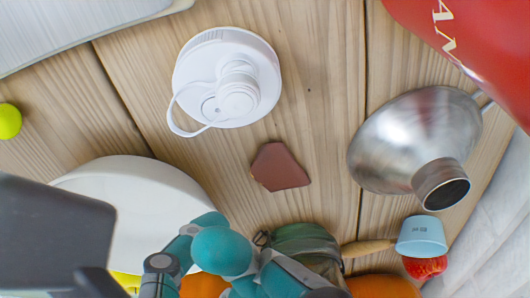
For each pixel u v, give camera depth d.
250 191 0.293
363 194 0.312
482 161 0.289
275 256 0.126
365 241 0.374
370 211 0.337
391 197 0.320
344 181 0.293
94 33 0.143
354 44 0.189
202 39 0.169
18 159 0.240
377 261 0.449
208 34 0.170
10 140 0.223
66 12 0.131
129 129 0.228
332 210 0.328
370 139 0.237
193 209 0.282
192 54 0.164
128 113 0.220
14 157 0.238
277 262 0.117
